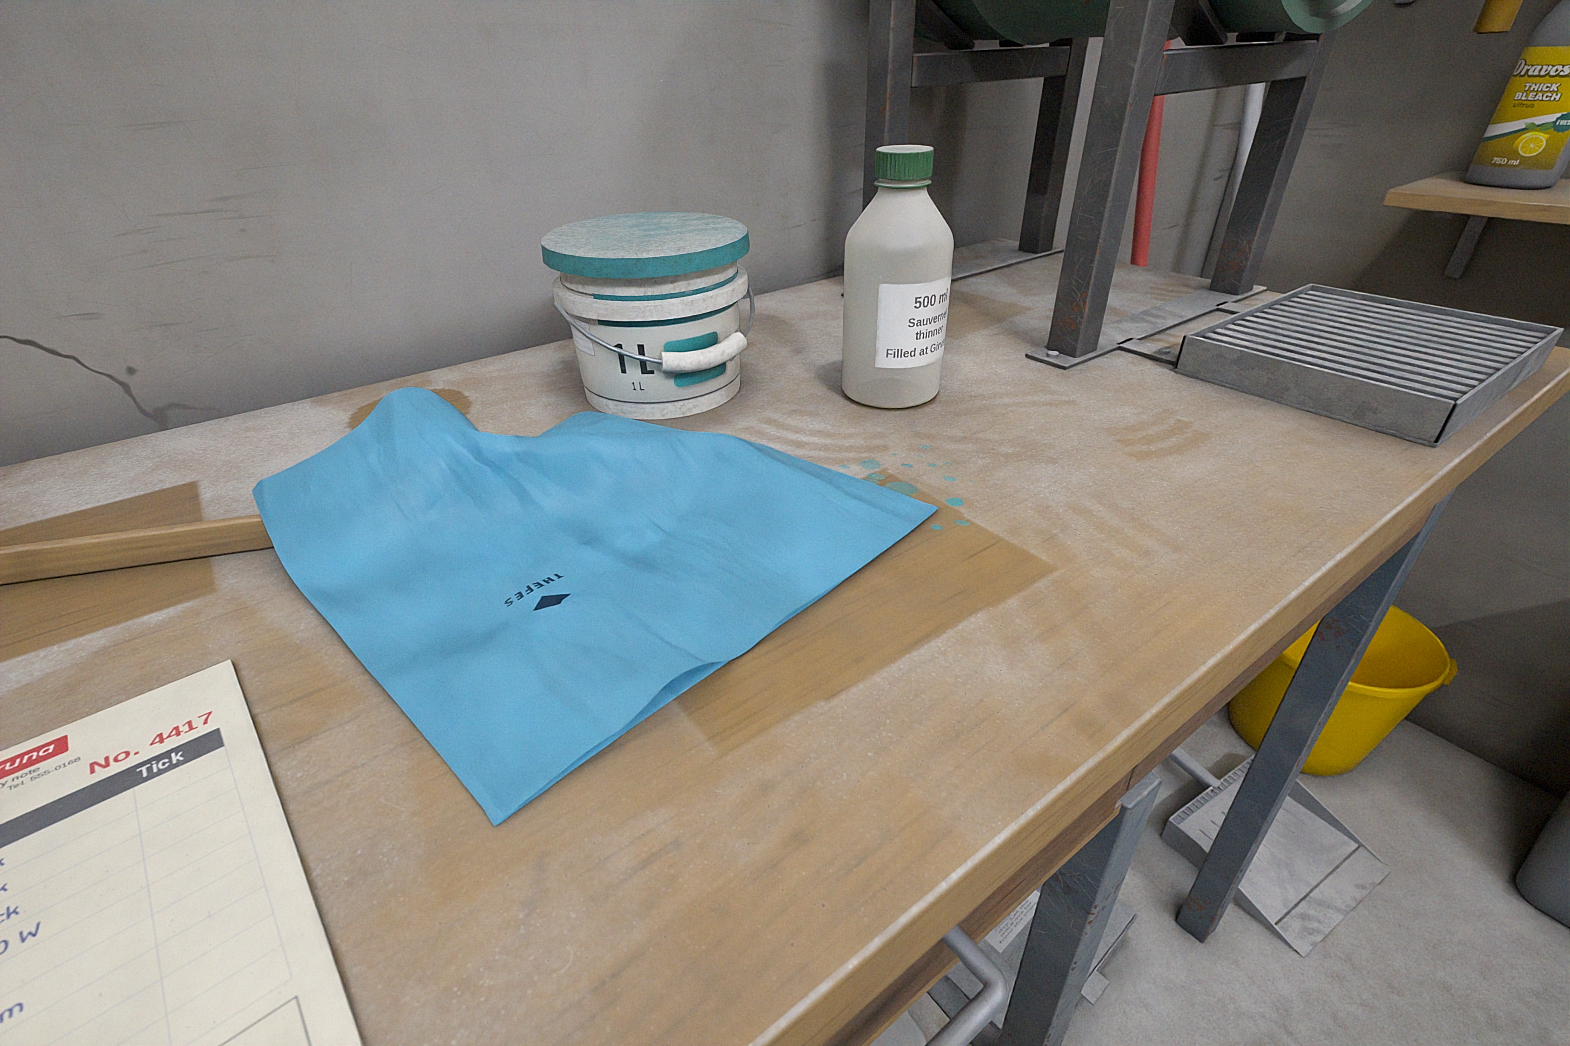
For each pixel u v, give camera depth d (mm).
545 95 611
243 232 534
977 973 315
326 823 261
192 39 479
